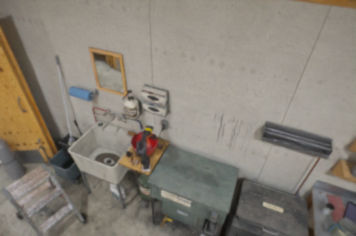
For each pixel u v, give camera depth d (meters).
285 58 1.595
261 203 2.033
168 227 2.742
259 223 1.895
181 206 2.215
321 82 1.599
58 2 2.031
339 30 1.379
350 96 1.581
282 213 1.967
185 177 2.212
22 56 2.682
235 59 1.737
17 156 3.234
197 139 2.408
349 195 2.088
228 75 1.839
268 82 1.747
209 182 2.180
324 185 2.128
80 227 2.692
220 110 2.074
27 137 3.031
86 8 1.960
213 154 2.452
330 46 1.448
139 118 2.555
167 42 1.866
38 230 2.307
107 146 2.899
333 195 2.128
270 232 1.846
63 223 2.718
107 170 2.388
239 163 2.386
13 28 2.453
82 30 2.118
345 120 1.695
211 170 2.289
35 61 2.647
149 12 1.770
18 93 2.598
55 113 3.157
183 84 2.057
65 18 2.109
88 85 2.547
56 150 3.332
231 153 2.343
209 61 1.828
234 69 1.789
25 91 2.646
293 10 1.408
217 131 2.237
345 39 1.395
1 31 2.213
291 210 1.992
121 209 2.888
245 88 1.850
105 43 2.109
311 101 1.707
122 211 2.869
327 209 1.931
